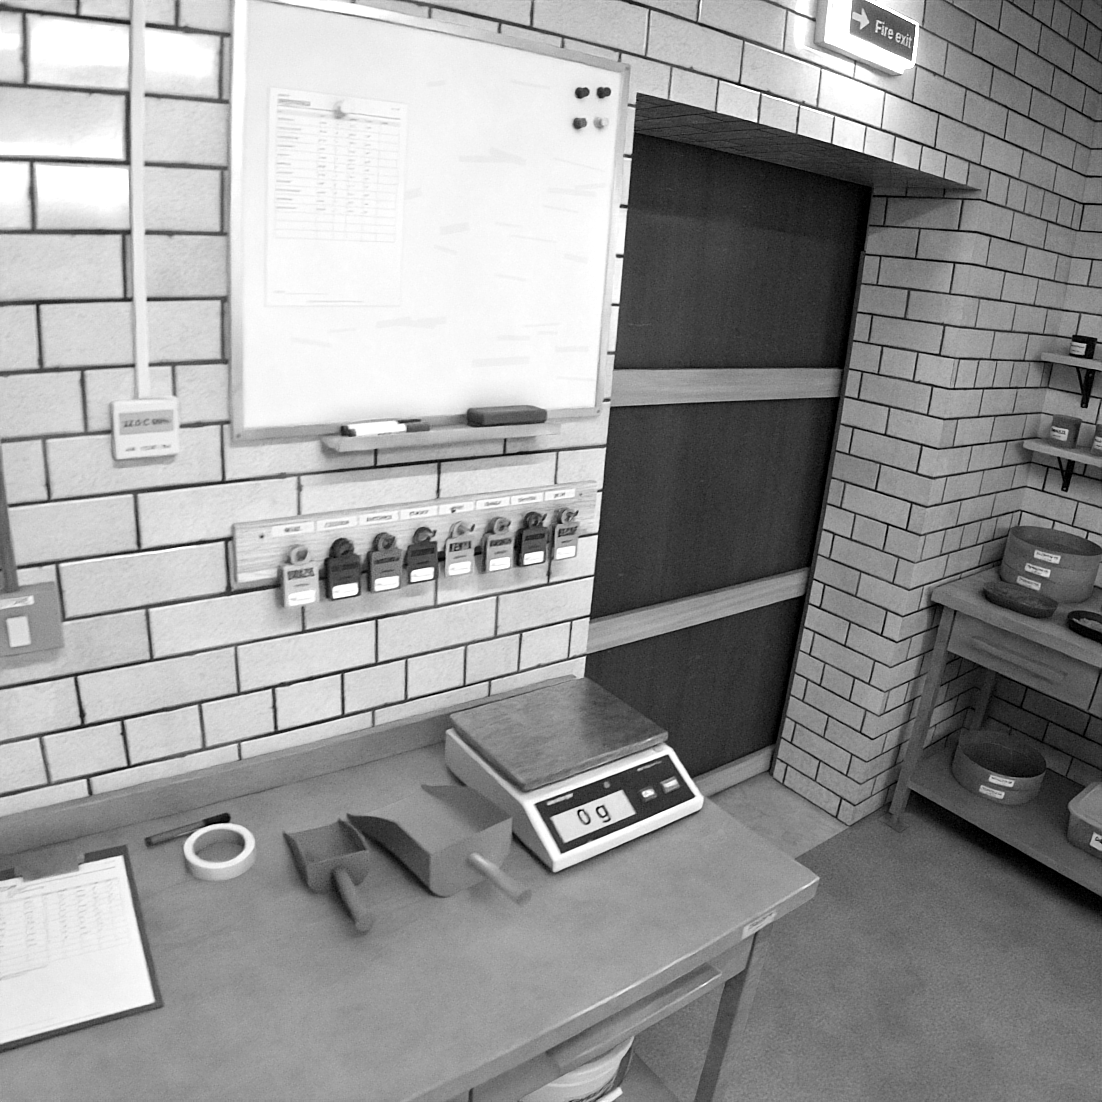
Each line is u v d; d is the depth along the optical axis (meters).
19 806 1.154
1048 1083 1.762
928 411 2.336
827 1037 1.911
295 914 1.100
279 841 1.243
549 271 1.394
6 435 1.010
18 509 1.045
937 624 2.659
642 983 1.033
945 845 2.652
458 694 1.576
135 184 0.998
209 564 1.225
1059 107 2.223
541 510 1.529
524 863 1.242
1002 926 2.280
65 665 1.140
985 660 2.415
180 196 1.045
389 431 1.259
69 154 0.952
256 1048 0.886
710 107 1.495
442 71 1.179
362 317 1.233
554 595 1.638
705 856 1.278
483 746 1.342
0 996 0.896
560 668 1.709
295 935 1.063
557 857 1.205
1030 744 2.850
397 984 1.000
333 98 1.103
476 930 1.102
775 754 2.997
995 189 2.133
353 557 1.302
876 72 1.725
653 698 2.563
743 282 2.251
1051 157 2.270
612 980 1.030
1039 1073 1.789
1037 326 2.493
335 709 1.430
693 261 2.126
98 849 1.175
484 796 1.247
